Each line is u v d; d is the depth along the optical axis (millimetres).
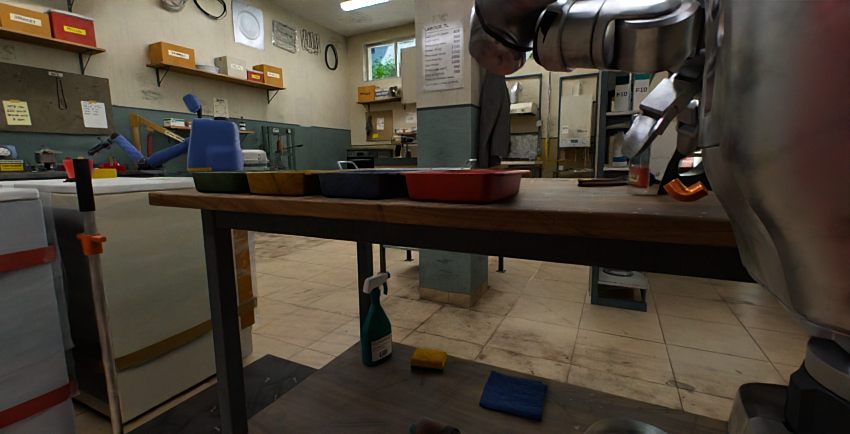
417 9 2256
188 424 1329
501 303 2417
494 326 2085
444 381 1056
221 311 793
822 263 152
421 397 986
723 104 176
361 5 5613
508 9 338
